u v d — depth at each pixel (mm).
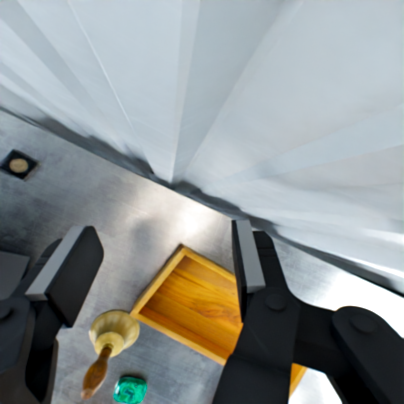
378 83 76
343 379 77
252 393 55
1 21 146
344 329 70
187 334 510
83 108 261
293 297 78
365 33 64
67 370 521
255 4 59
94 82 189
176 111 108
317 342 72
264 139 149
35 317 83
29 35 152
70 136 682
